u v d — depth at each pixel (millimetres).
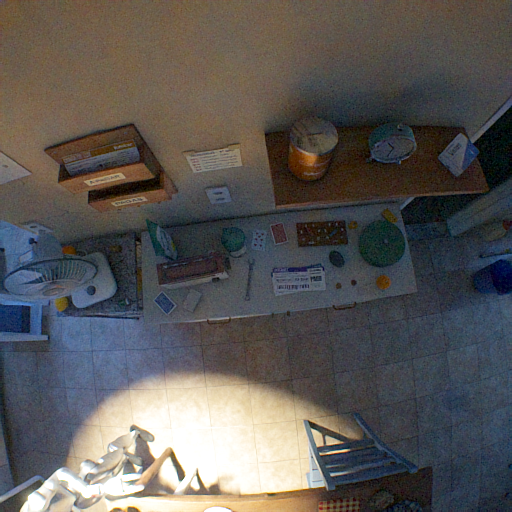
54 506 862
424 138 646
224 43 408
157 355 1961
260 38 405
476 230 1895
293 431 1805
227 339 1959
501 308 1866
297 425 1811
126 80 451
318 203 635
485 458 1628
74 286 919
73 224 1057
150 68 436
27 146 556
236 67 464
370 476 960
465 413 1729
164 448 1819
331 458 1355
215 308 1149
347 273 1147
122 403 1899
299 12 357
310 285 1141
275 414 1837
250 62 456
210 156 749
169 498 1091
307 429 1661
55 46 338
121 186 817
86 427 1868
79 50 361
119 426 1864
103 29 337
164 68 442
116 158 645
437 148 639
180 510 1054
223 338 1962
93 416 1885
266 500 1051
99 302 1160
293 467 1748
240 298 1152
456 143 601
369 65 469
